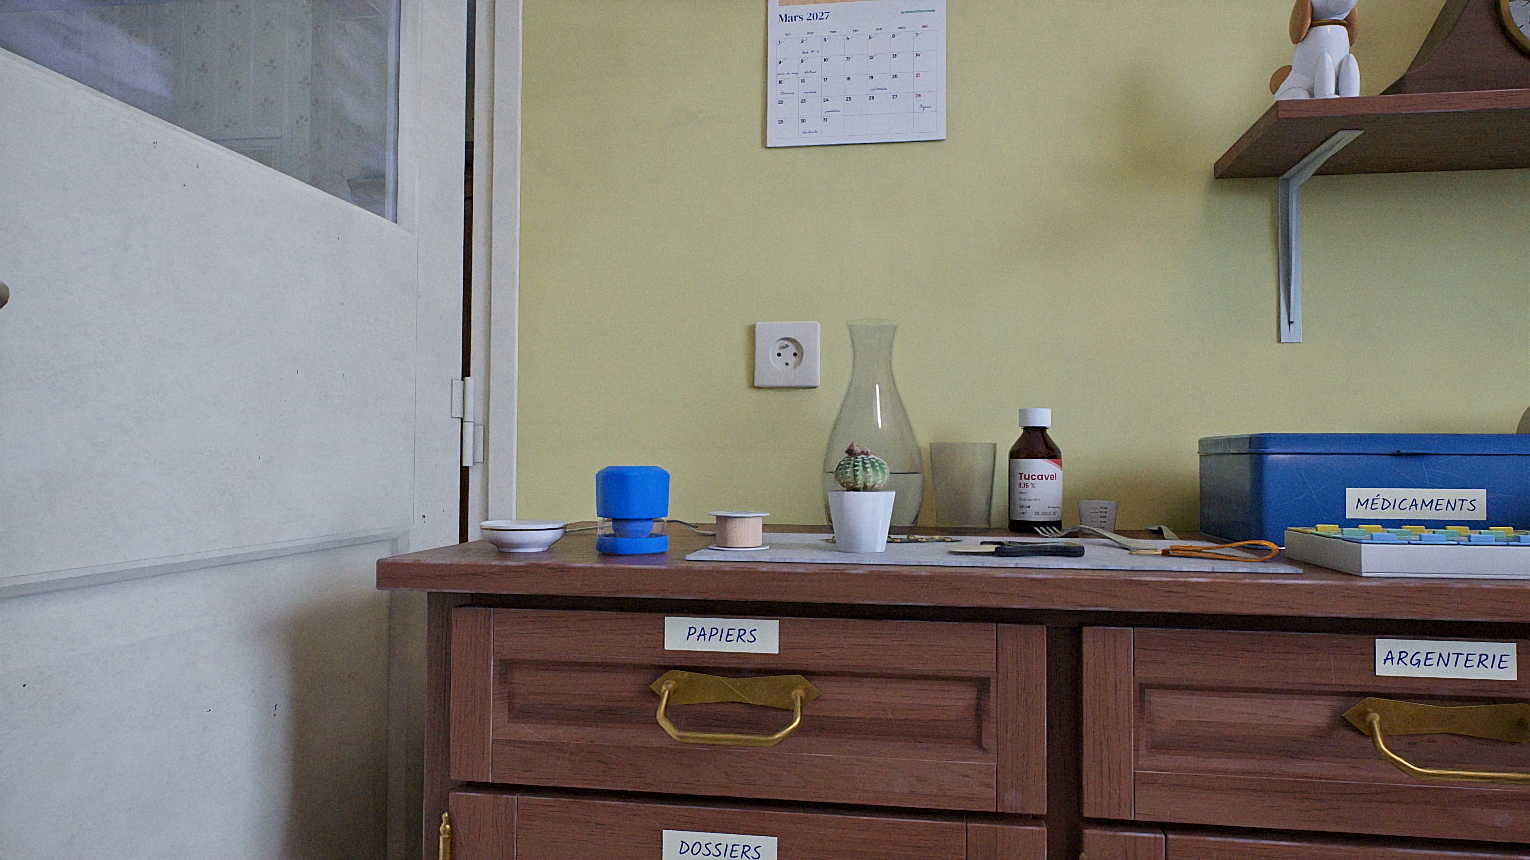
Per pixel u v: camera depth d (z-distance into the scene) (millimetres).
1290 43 1086
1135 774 671
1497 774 604
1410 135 941
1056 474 1024
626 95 1199
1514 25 938
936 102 1137
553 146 1211
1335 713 658
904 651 697
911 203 1143
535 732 738
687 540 914
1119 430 1102
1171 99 1103
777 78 1166
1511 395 1043
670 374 1181
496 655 743
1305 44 964
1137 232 1105
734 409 1168
